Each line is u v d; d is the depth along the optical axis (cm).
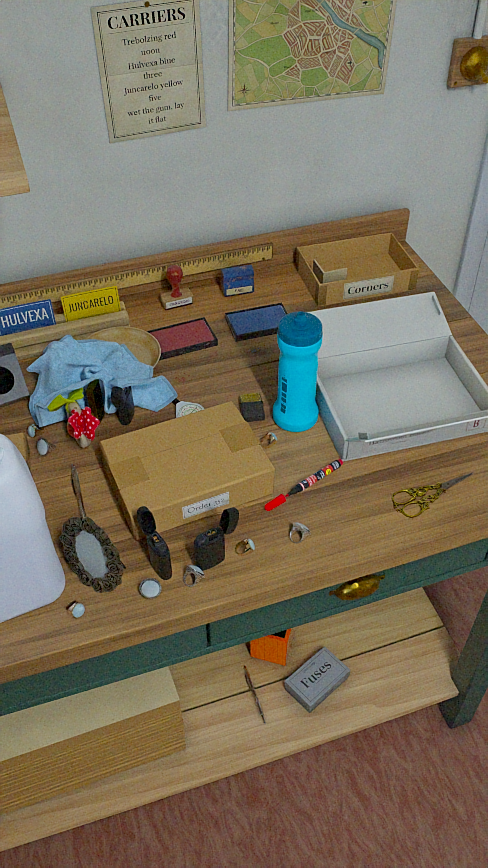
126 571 106.5
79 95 124.5
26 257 141.3
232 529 103.6
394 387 131.6
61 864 161.7
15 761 139.8
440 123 150.7
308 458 121.0
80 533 101.2
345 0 127.6
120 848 164.1
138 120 130.4
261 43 128.2
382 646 180.8
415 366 135.3
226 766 160.9
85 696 146.2
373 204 159.0
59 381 125.3
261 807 170.3
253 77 131.8
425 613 186.2
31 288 141.7
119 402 118.9
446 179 160.6
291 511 113.8
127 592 104.2
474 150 157.8
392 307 135.2
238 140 139.3
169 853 163.5
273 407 125.6
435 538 110.5
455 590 209.2
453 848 164.2
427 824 167.7
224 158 140.9
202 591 104.4
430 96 145.8
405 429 114.3
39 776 147.4
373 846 164.6
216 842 165.2
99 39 119.3
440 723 183.7
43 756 142.7
